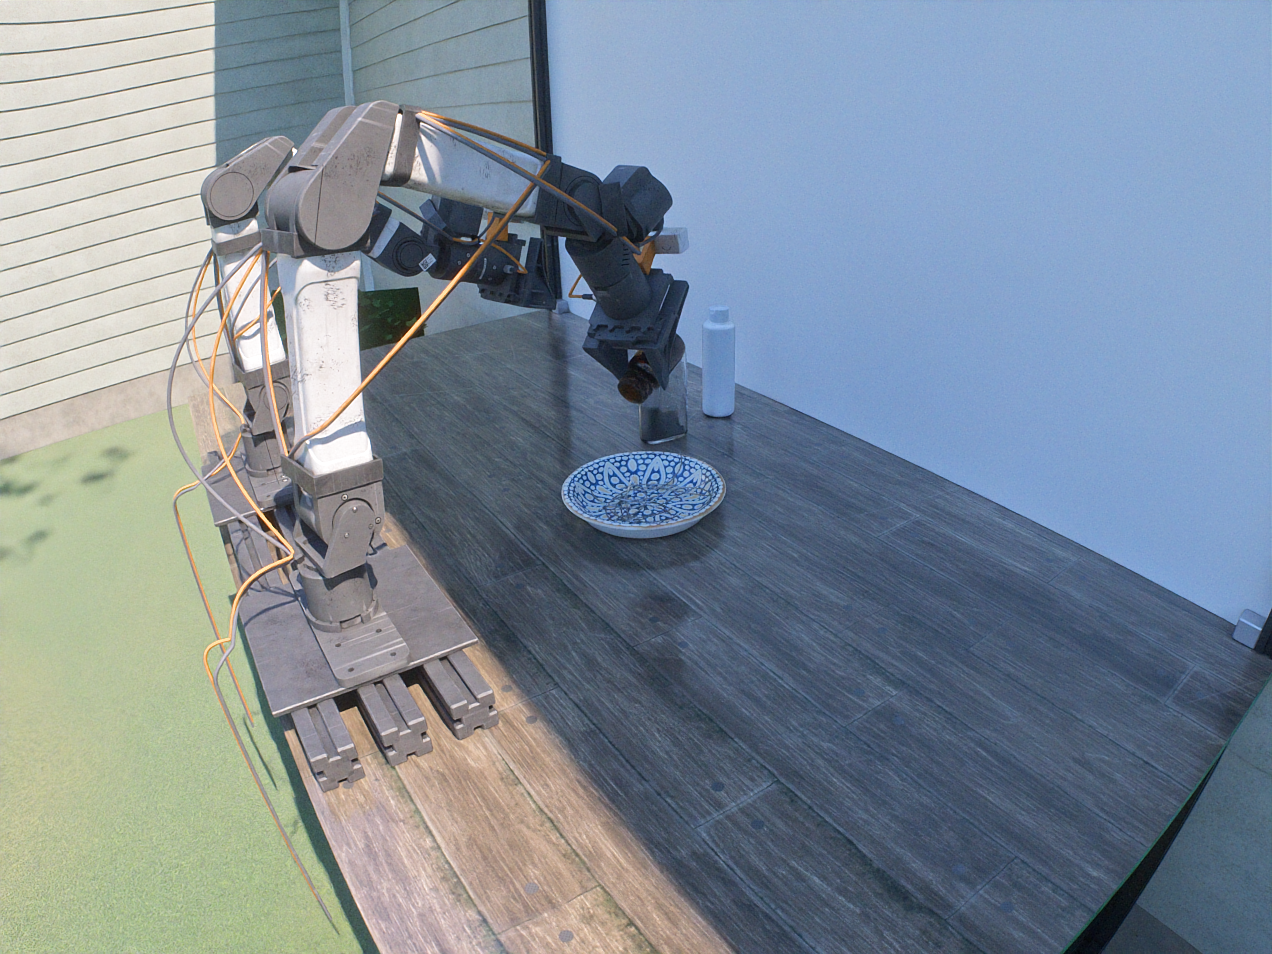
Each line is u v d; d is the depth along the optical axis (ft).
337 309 2.020
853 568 2.854
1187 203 2.134
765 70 3.599
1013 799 1.841
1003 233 2.822
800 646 2.482
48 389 10.326
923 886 1.641
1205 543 2.395
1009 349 2.962
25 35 8.378
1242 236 2.004
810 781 1.980
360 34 10.312
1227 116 1.921
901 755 2.033
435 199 3.373
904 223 3.222
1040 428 2.934
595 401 4.362
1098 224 2.458
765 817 1.883
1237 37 1.823
